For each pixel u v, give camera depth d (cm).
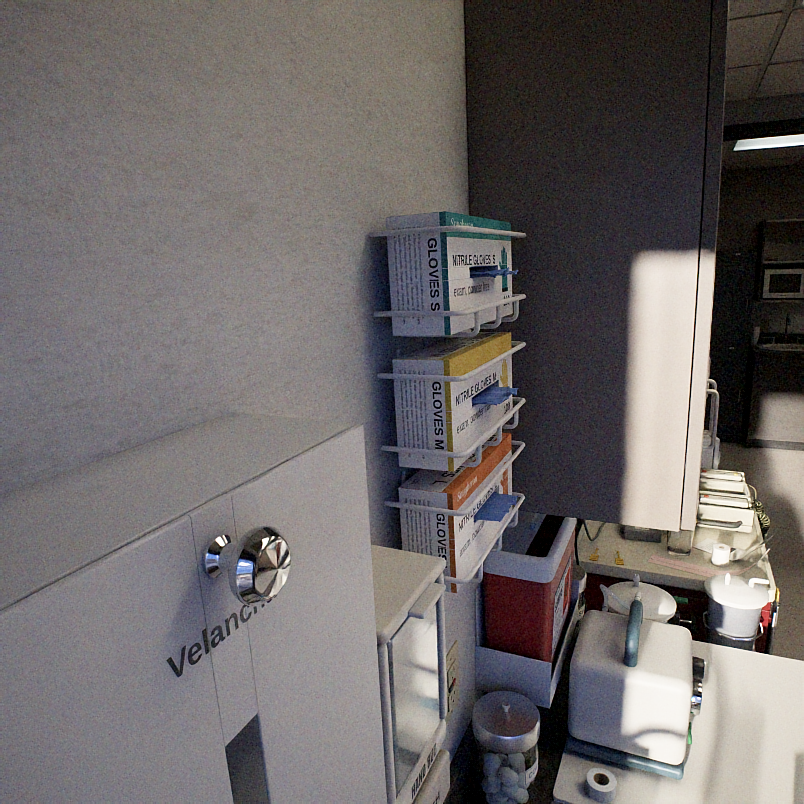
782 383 515.4
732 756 102.9
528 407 89.0
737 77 254.1
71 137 30.2
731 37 205.7
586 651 103.6
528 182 81.6
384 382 64.9
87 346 32.0
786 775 98.1
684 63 70.5
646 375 80.8
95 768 21.0
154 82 34.7
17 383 28.6
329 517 34.9
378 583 50.6
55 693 19.4
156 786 23.7
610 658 101.4
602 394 83.9
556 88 77.3
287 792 32.5
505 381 79.3
